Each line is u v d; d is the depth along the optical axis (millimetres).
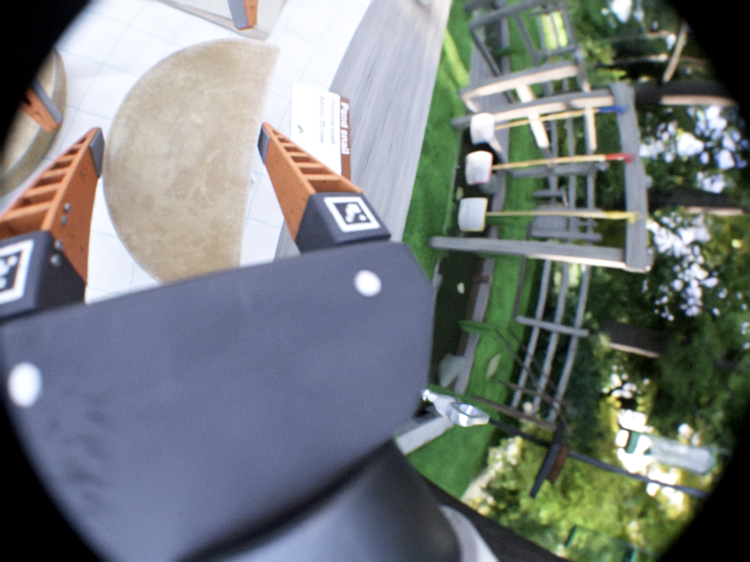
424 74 336
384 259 65
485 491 3915
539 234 3562
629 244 790
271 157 101
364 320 51
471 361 2533
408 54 305
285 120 206
